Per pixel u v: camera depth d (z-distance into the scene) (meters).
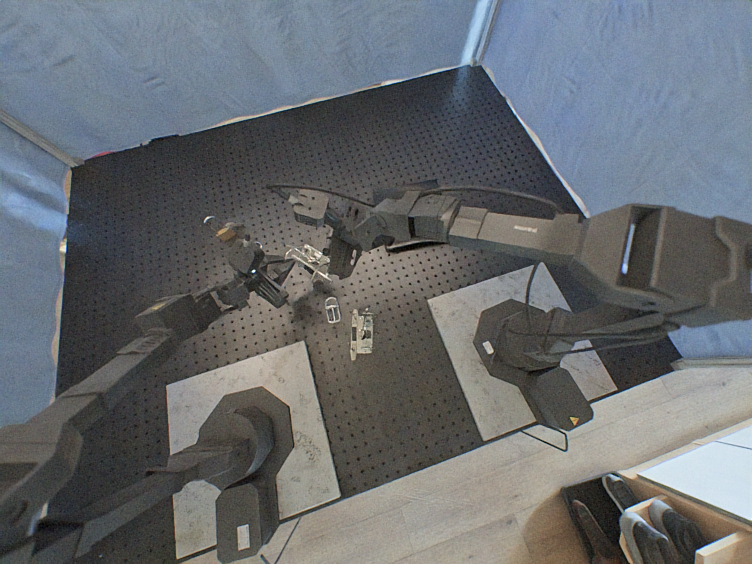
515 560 1.041
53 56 0.623
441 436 0.571
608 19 0.568
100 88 0.708
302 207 0.381
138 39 0.637
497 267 0.698
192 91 0.773
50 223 0.726
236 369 0.612
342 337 0.645
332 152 0.836
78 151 0.818
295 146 0.847
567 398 0.531
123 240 0.748
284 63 0.782
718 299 0.197
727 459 0.968
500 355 0.593
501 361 0.599
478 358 0.610
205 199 0.785
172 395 0.595
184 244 0.738
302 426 0.570
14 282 0.611
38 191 0.720
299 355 0.620
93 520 0.244
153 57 0.675
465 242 0.311
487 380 0.595
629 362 0.614
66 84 0.671
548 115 0.780
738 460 0.947
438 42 0.870
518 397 0.582
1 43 0.575
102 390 0.255
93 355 0.643
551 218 0.744
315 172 0.811
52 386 0.614
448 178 0.795
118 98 0.741
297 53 0.776
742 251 0.208
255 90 0.826
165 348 0.337
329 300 0.676
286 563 1.050
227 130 0.875
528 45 0.765
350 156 0.830
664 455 1.141
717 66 0.443
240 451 0.456
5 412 0.534
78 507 0.544
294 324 0.657
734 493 0.824
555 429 0.552
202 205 0.779
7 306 0.586
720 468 0.939
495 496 1.111
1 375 0.537
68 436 0.218
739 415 1.194
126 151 0.853
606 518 1.077
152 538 0.521
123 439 0.580
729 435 1.090
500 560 1.042
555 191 0.774
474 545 1.058
